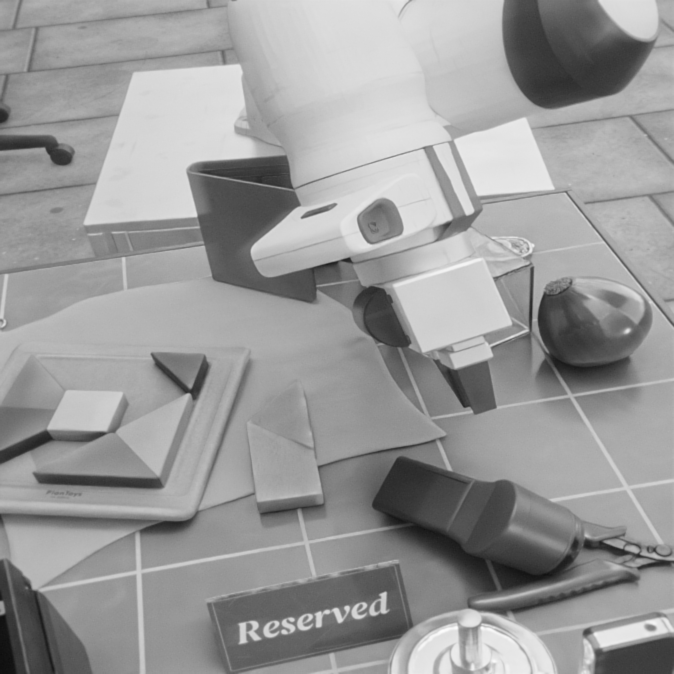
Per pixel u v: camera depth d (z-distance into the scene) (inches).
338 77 20.22
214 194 31.34
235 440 27.70
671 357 29.19
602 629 17.85
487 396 22.12
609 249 33.93
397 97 20.68
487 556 22.20
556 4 20.16
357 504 25.51
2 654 21.10
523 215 36.12
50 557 24.87
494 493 22.97
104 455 26.30
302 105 20.52
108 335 32.14
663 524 24.26
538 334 30.52
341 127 20.54
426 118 21.18
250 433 27.00
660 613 18.06
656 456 26.07
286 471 25.81
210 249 33.16
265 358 30.55
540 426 27.29
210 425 27.51
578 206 36.31
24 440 27.06
